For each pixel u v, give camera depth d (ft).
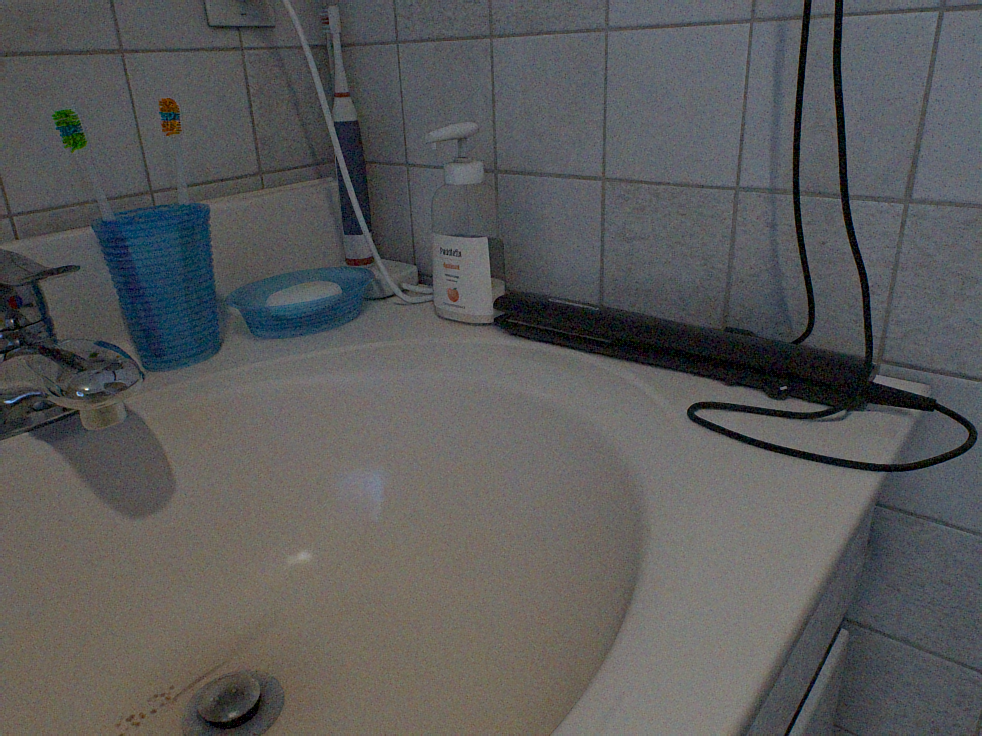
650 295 2.021
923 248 1.578
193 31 2.101
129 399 1.749
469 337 2.034
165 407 1.732
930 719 1.915
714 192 1.819
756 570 1.086
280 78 2.349
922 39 1.462
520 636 1.563
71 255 1.907
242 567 1.781
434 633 1.661
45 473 1.554
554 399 1.681
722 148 1.773
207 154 2.212
